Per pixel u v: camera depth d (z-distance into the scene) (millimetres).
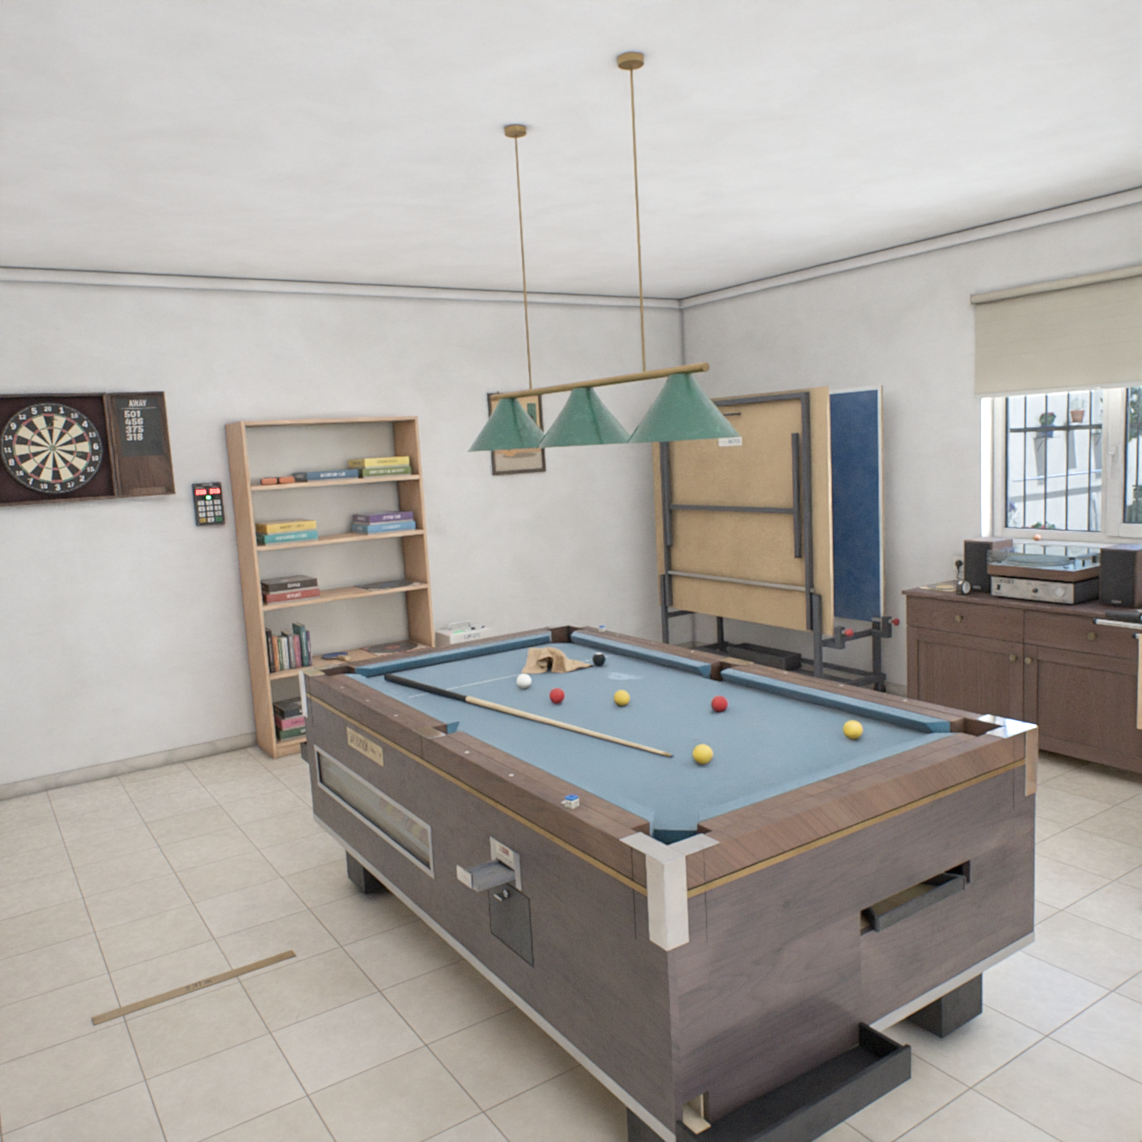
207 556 5208
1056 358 4636
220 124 2804
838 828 2013
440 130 2963
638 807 2030
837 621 6017
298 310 5375
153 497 5033
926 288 5208
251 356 5253
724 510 5800
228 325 5173
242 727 5388
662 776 2317
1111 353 4419
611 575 6738
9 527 4680
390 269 5139
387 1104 2366
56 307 4717
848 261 5558
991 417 5066
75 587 4862
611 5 2181
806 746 2479
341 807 3297
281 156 3130
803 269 5856
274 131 2889
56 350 4731
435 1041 2608
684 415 2377
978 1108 2239
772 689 2981
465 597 6108
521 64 2488
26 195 3408
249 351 5245
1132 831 3678
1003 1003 2637
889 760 2225
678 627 7121
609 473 6658
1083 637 4185
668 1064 1813
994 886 2359
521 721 2848
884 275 5423
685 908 1784
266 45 2290
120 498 4945
